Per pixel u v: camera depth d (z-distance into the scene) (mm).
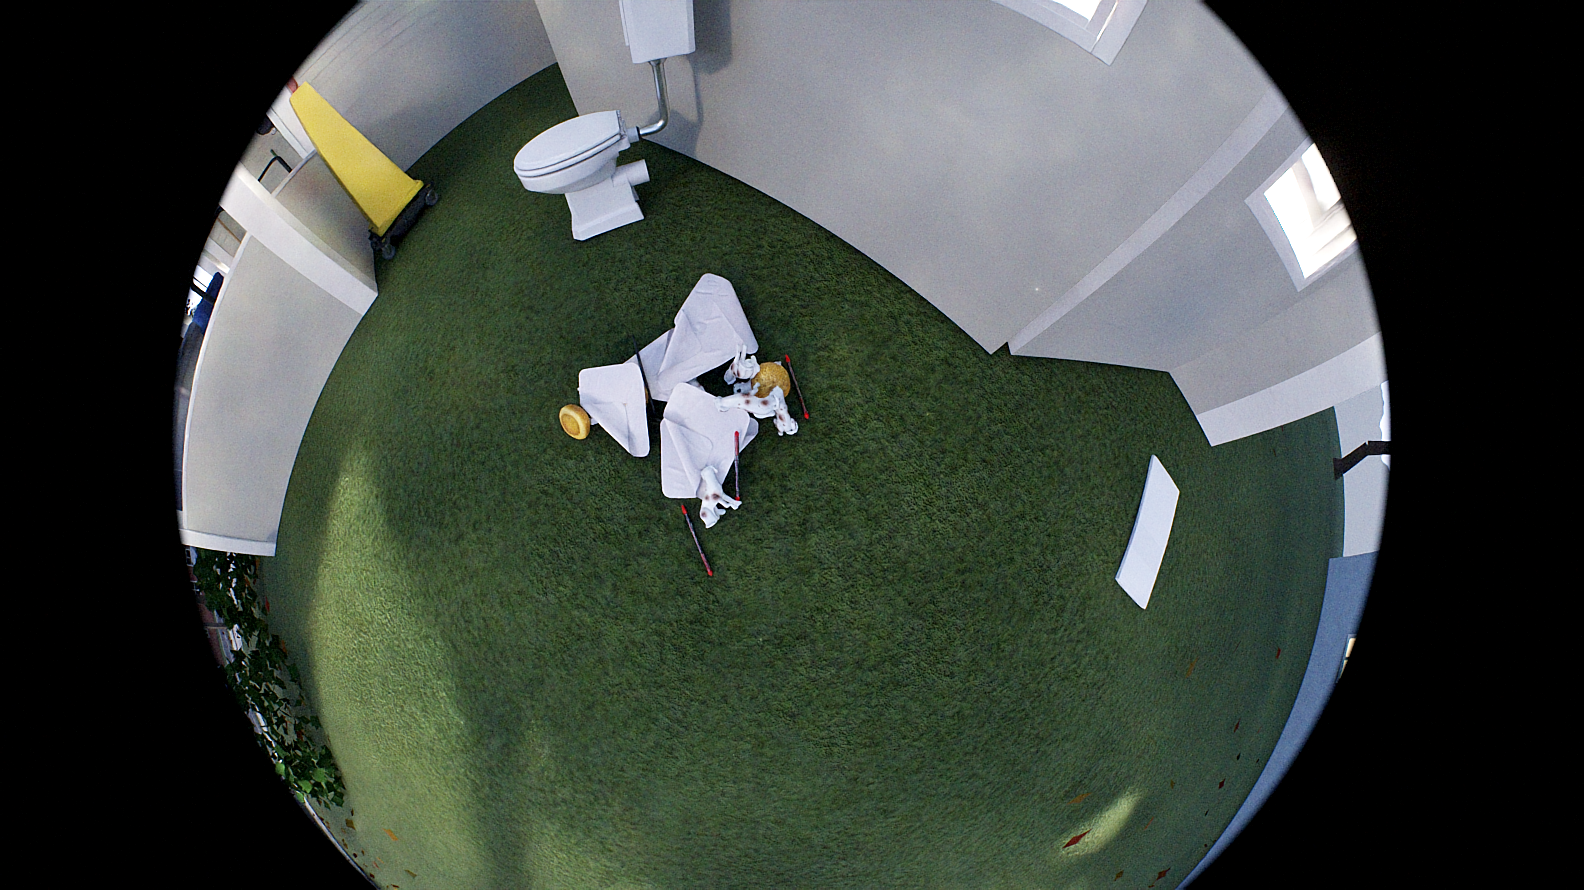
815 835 448
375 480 591
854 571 600
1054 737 495
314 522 525
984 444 660
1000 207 423
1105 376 715
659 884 368
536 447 634
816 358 691
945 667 556
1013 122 289
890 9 230
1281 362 280
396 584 531
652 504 618
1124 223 275
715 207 786
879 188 566
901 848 427
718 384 673
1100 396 700
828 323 710
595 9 381
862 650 566
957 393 684
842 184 617
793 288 728
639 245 754
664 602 577
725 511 607
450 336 694
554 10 387
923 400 677
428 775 366
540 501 610
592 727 503
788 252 752
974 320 668
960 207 480
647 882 367
